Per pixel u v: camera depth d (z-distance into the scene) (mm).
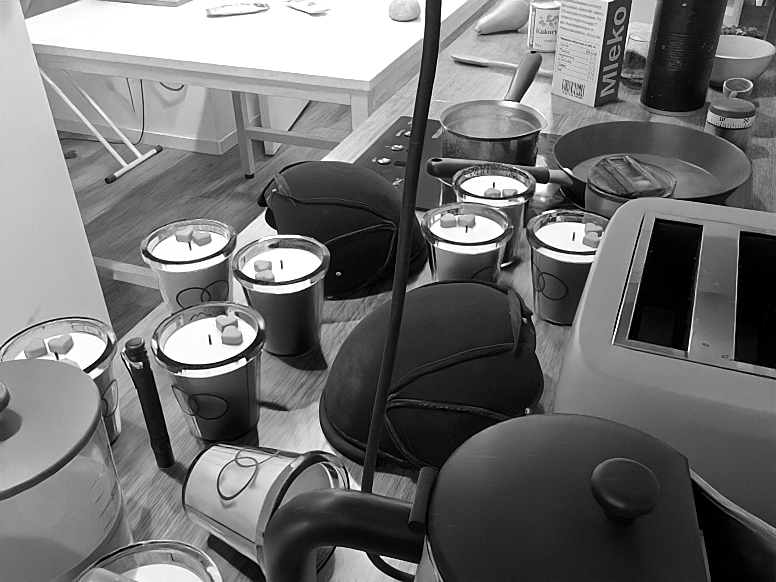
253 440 633
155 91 3310
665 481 300
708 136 1019
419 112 315
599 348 427
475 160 907
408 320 591
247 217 2864
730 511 301
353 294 809
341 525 308
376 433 409
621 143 1065
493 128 1088
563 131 1164
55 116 3615
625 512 267
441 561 276
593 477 277
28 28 1930
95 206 2969
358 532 307
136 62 1736
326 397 635
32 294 1822
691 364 414
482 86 1343
